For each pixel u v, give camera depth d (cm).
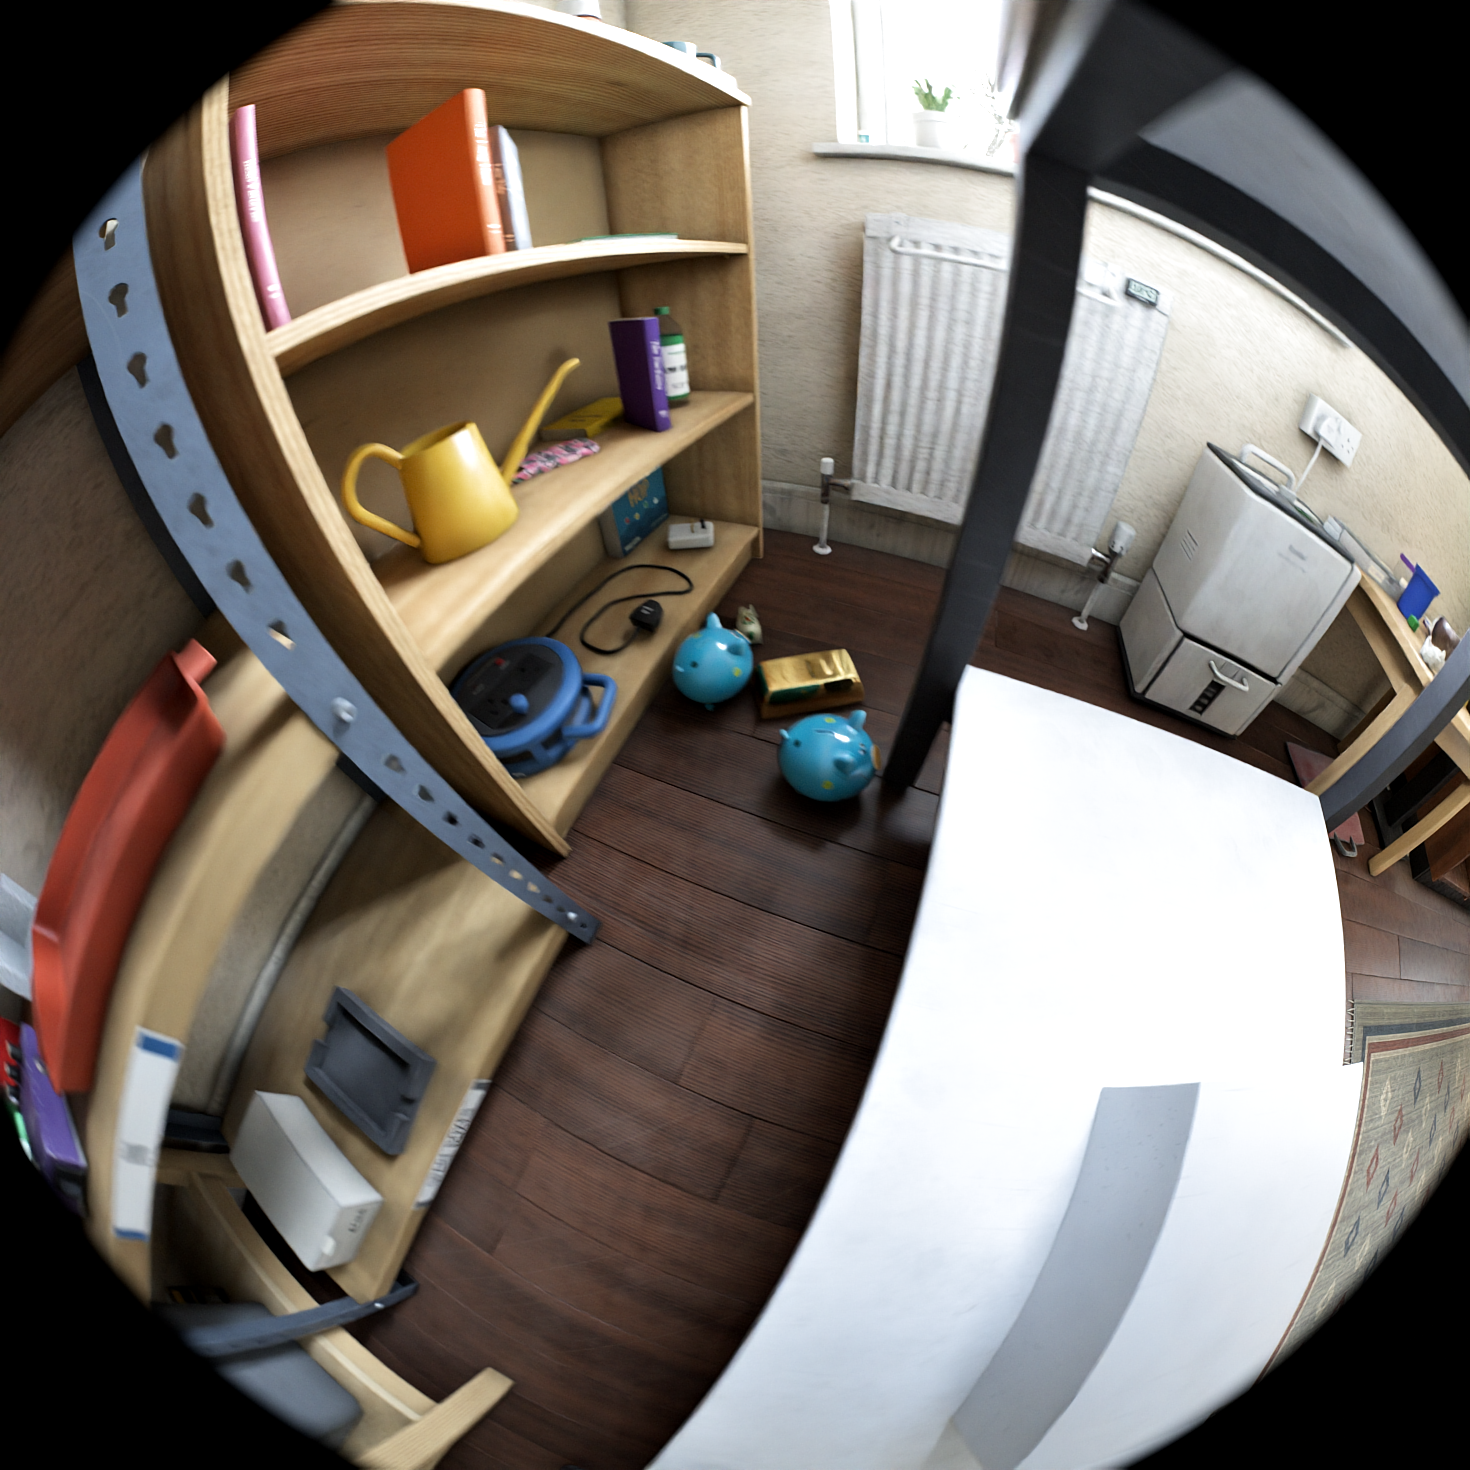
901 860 63.4
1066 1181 20.3
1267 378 33.2
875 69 25.7
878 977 53.9
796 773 63.0
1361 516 32.8
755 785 71.9
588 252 30.4
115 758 14.5
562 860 65.4
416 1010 41.7
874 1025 50.3
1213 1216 7.9
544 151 31.8
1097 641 88.6
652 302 65.6
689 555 94.9
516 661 67.2
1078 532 75.2
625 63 14.5
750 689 83.3
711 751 75.9
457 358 45.6
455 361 45.6
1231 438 47.3
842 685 76.5
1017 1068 27.5
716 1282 29.9
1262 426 40.6
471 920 49.1
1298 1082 11.0
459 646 67.8
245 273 7.2
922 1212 21.4
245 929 37.5
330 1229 16.8
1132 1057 25.6
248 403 13.9
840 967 55.2
